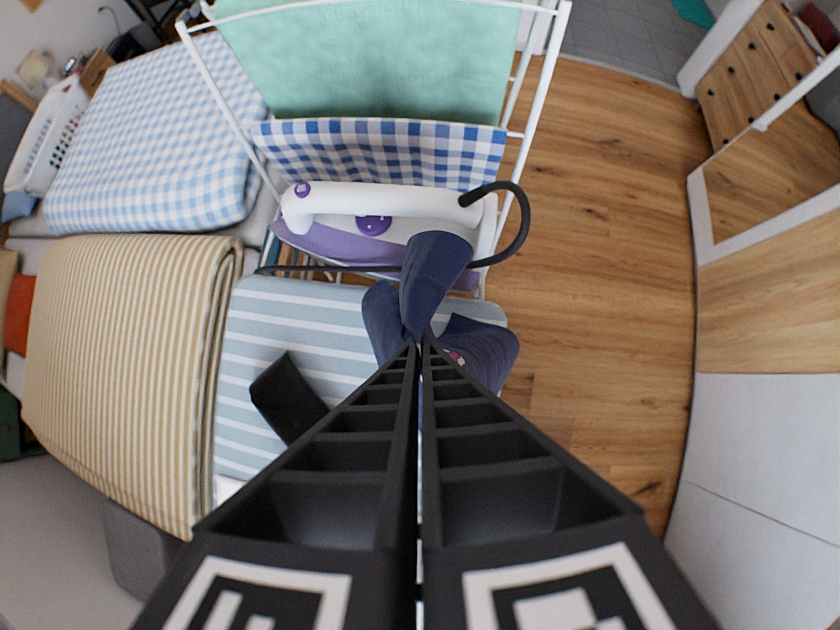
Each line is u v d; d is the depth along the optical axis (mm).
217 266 724
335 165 666
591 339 1254
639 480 1150
